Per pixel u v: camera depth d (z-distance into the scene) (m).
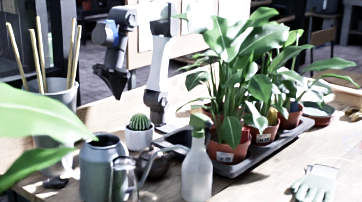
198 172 1.228
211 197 1.293
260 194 1.313
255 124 1.267
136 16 1.439
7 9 1.845
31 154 0.761
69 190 1.306
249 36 1.398
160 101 1.666
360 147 1.618
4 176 0.764
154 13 1.539
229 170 1.326
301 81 1.396
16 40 1.957
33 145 1.457
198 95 2.093
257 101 1.485
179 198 1.282
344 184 1.377
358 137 1.704
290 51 1.470
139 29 1.721
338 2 6.618
